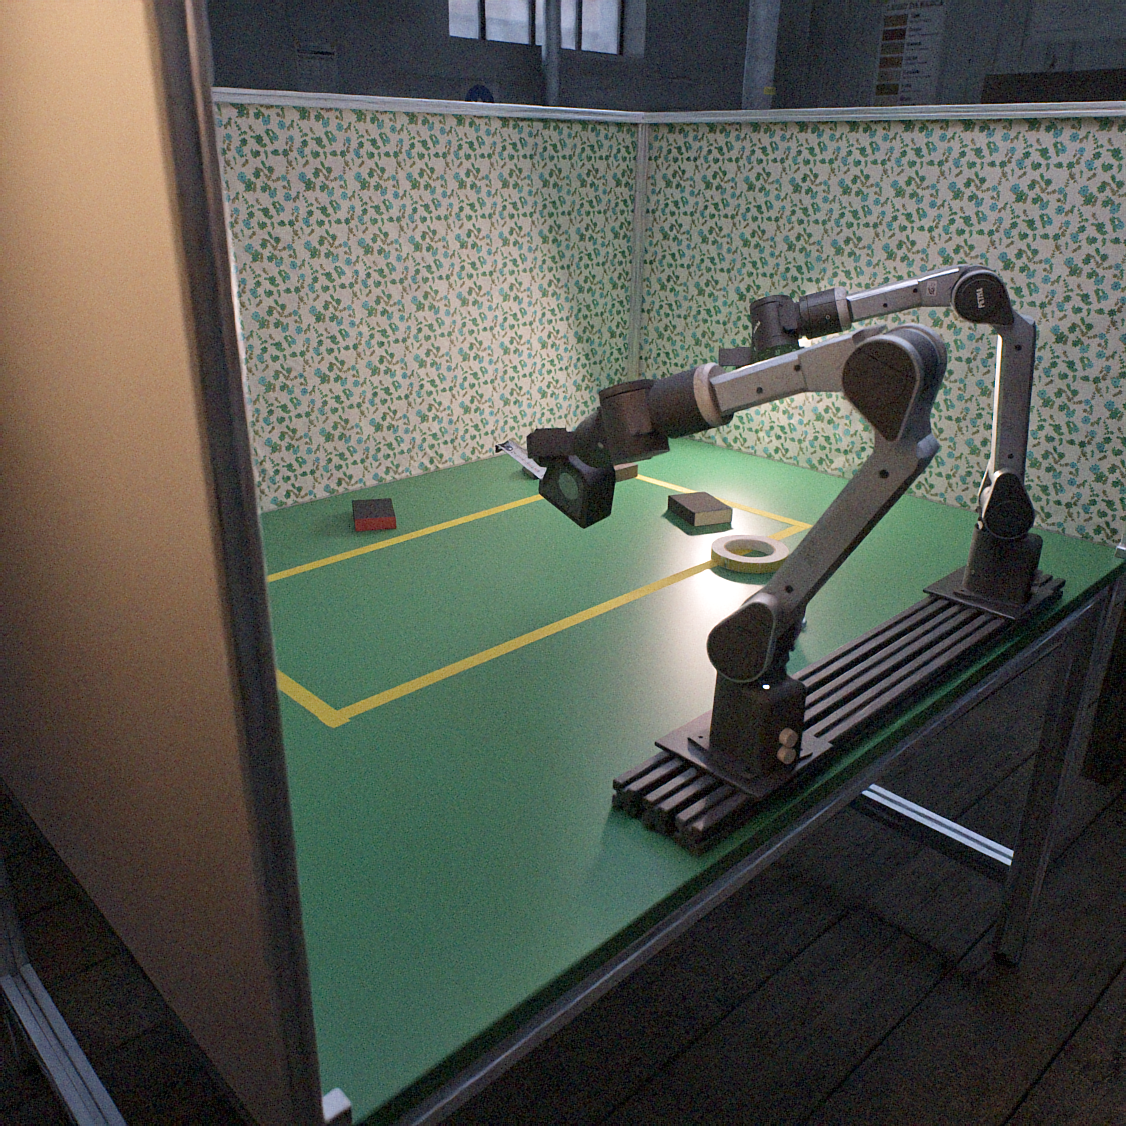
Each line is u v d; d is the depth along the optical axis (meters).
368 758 1.024
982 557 1.321
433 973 0.756
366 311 1.744
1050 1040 1.747
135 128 0.396
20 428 0.622
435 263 1.816
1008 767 2.536
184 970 0.670
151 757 0.600
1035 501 1.691
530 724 1.090
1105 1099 1.638
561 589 1.431
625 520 1.707
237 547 0.459
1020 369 1.225
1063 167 1.528
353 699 1.134
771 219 1.920
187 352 0.416
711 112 1.933
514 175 1.885
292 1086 0.587
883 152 1.726
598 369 2.201
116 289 0.452
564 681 1.180
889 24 5.813
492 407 2.014
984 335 1.681
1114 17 4.970
